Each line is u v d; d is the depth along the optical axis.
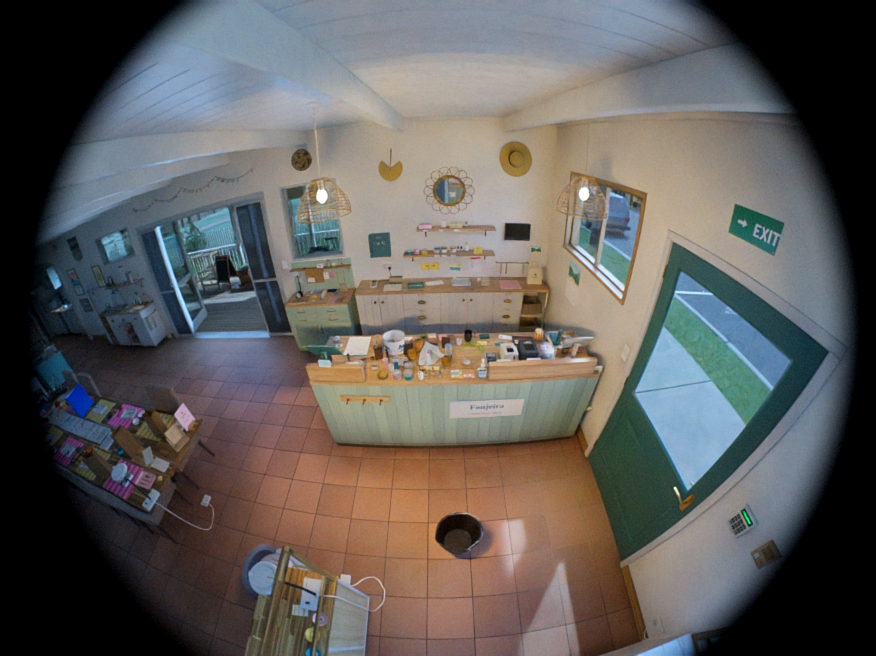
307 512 2.178
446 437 2.704
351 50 0.730
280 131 2.330
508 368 2.255
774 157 0.617
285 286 4.022
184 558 1.526
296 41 0.510
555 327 3.648
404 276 3.990
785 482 0.597
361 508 2.264
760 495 0.704
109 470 1.358
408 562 1.865
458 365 2.477
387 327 3.972
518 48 0.749
